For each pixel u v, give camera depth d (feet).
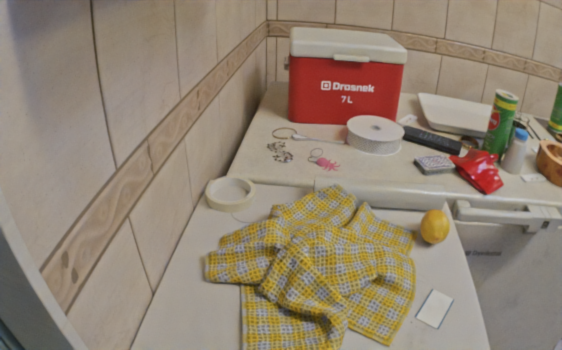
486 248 2.559
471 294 1.593
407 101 3.779
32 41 0.705
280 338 1.411
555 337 3.216
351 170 2.562
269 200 2.256
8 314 0.931
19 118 0.713
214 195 2.288
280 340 1.399
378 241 1.871
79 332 0.998
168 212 1.791
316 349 1.316
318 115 3.129
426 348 1.359
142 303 1.510
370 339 1.424
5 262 0.727
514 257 2.576
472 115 3.562
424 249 1.888
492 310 2.971
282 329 1.455
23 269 0.723
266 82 4.522
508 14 3.480
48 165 0.854
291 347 1.342
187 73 1.855
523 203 2.276
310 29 3.252
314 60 2.863
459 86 4.139
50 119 0.841
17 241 0.703
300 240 1.650
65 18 0.816
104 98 1.112
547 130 3.421
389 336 1.417
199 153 2.218
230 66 2.730
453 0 3.566
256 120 3.231
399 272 1.627
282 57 4.313
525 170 2.629
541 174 2.540
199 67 2.031
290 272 1.576
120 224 1.315
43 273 0.840
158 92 1.535
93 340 1.081
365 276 1.597
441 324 1.460
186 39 1.766
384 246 1.760
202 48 2.034
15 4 0.604
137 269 1.460
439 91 4.228
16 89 0.684
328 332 1.379
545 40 3.514
